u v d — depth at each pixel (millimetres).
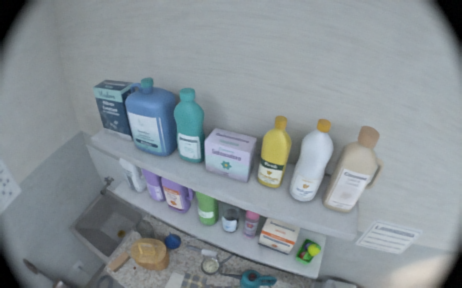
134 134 826
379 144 636
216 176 777
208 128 911
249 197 709
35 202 1125
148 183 1075
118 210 1912
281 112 737
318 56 578
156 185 1061
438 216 640
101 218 1800
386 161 654
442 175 555
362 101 591
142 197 1150
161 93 752
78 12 814
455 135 462
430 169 574
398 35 426
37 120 1055
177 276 1260
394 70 488
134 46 816
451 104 427
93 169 1679
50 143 1204
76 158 1474
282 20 558
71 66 1083
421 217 689
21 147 965
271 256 916
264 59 654
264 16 571
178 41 731
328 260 1117
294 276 1279
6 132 827
